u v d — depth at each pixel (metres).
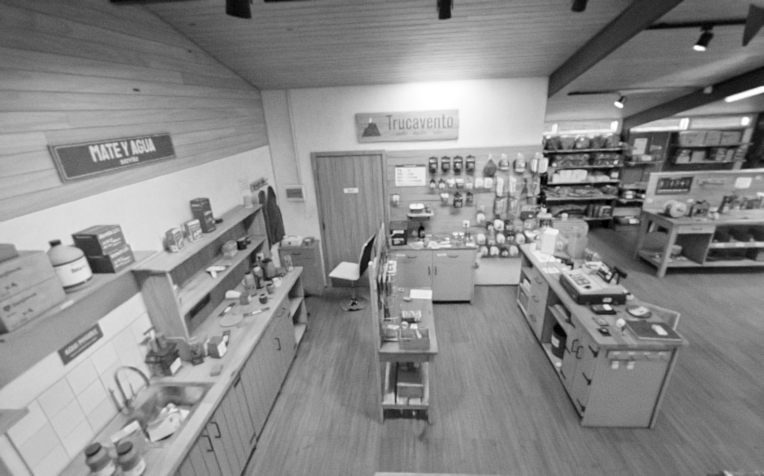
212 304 3.126
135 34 2.319
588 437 2.761
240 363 2.480
